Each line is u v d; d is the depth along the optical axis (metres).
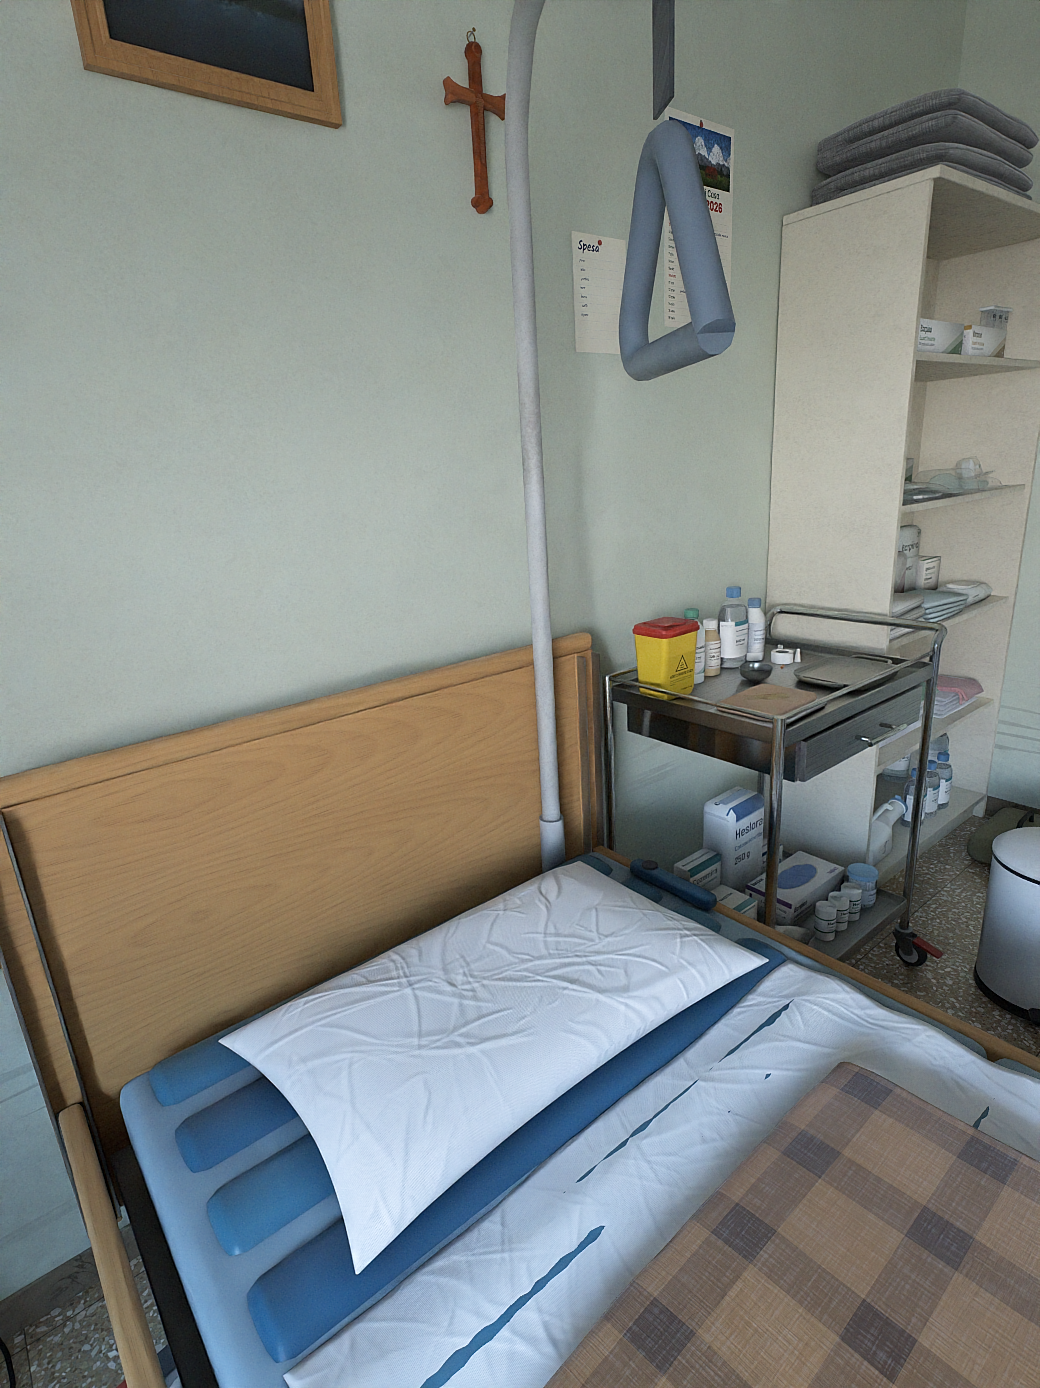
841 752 1.431
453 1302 0.674
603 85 1.401
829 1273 0.633
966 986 1.779
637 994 0.939
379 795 1.219
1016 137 1.766
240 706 1.205
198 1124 0.880
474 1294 0.678
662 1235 0.727
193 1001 1.089
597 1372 0.582
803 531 1.938
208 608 1.143
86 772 0.932
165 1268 0.897
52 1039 0.976
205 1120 0.885
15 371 0.939
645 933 1.027
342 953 1.236
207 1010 1.106
